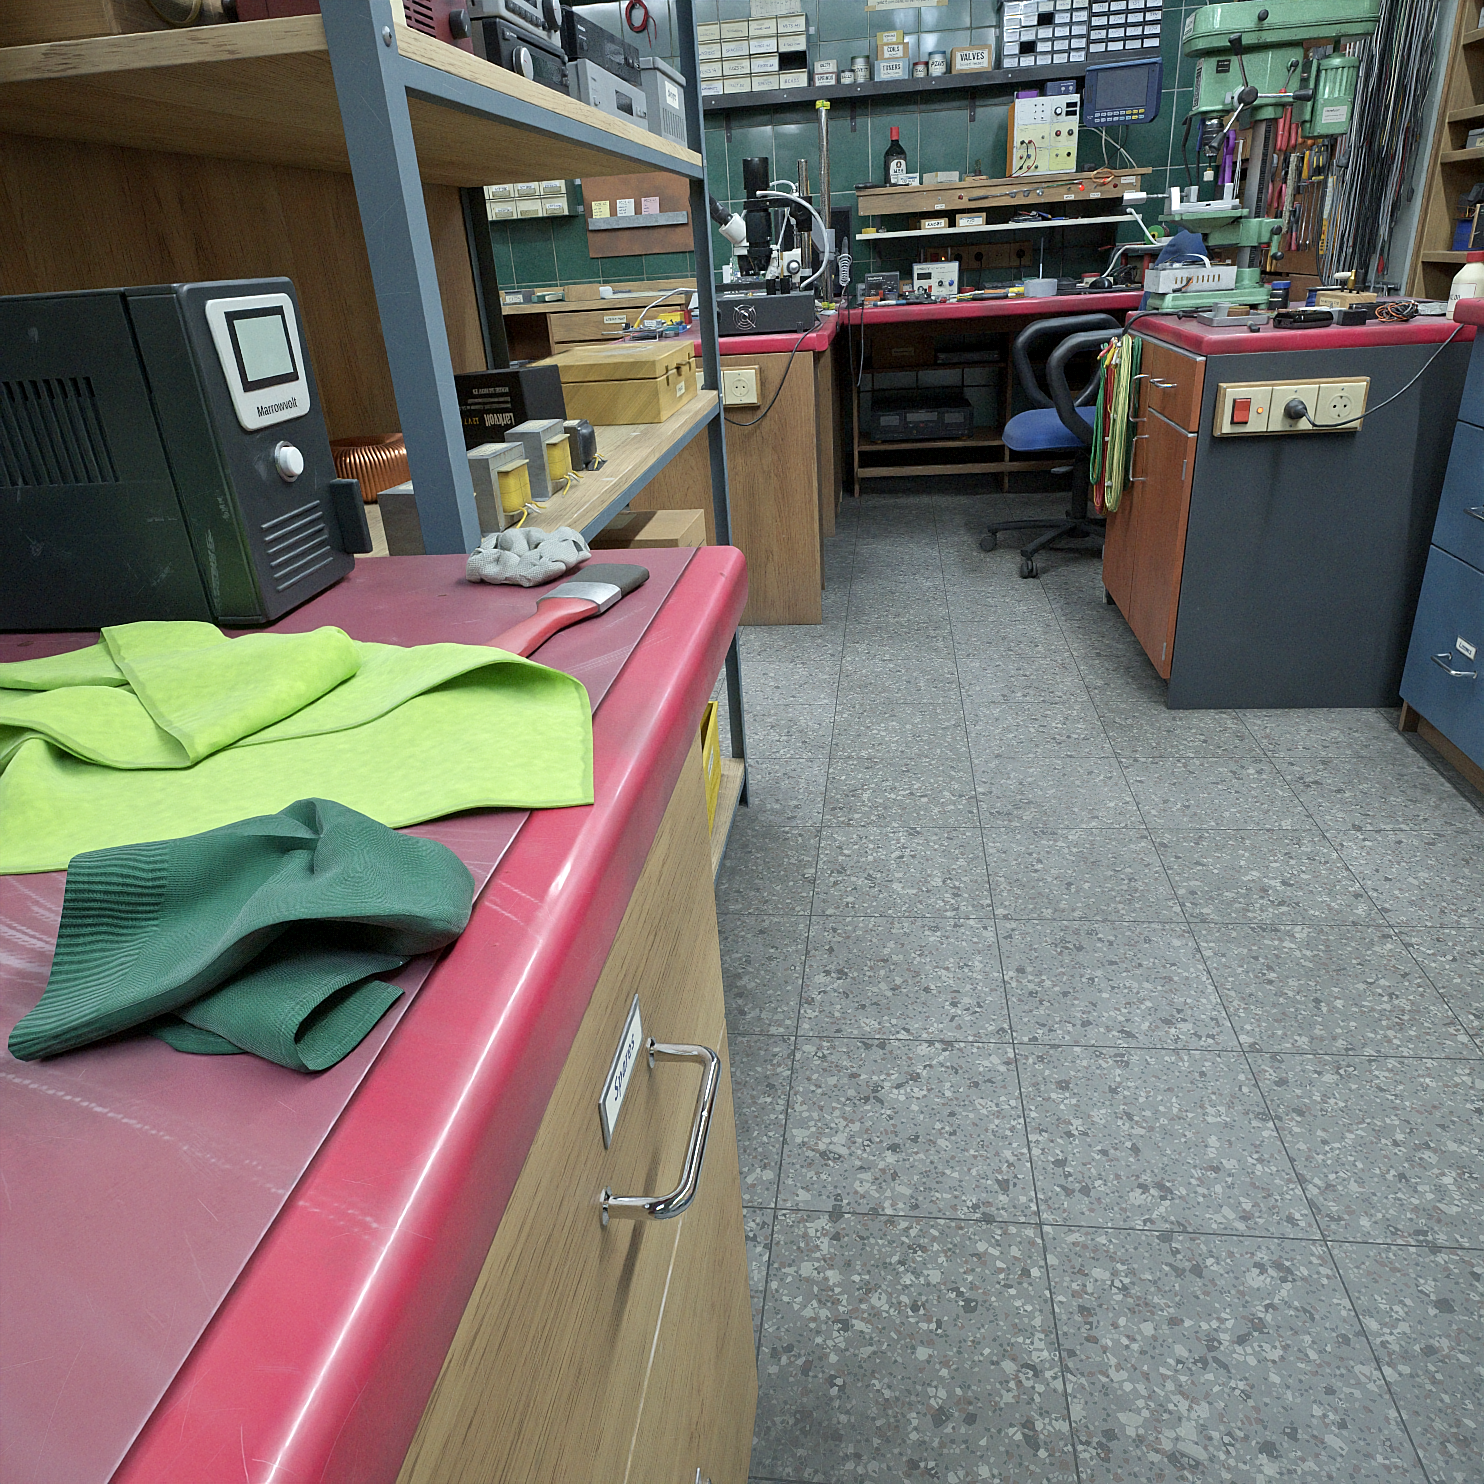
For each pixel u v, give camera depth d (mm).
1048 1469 961
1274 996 1521
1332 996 1513
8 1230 207
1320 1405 997
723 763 2096
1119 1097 1364
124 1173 219
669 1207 447
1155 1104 1349
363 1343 186
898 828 2021
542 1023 272
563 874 316
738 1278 840
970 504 4392
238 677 445
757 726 2493
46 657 517
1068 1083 1392
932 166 4417
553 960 286
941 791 2144
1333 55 2424
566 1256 402
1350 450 2151
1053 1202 1224
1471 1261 1122
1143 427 2572
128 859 274
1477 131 2410
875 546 3887
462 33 815
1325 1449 962
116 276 955
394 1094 235
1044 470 4882
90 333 499
